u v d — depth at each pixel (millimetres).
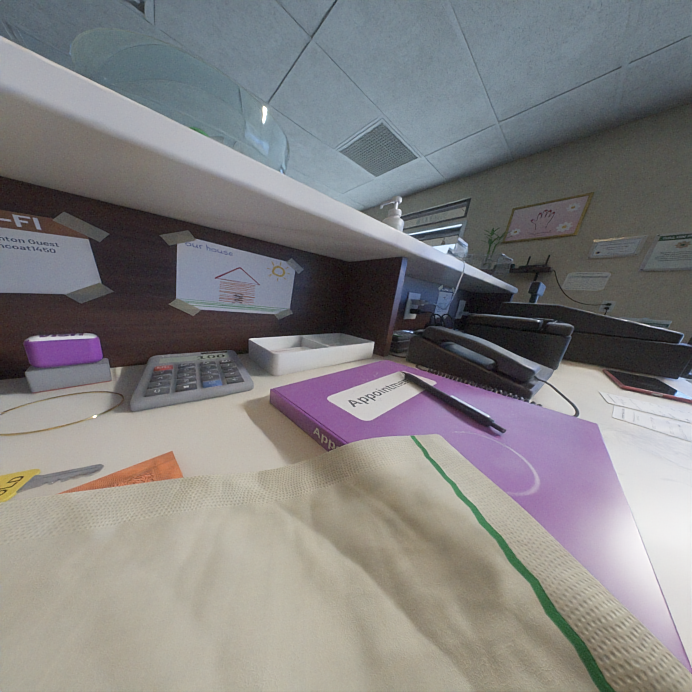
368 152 1994
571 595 72
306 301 436
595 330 521
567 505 109
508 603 72
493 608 71
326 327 492
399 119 1606
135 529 93
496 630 67
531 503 108
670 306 1427
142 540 89
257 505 110
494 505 102
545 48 1105
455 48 1139
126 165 155
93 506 101
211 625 68
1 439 142
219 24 1117
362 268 452
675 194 1374
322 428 156
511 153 1858
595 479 128
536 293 745
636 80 1217
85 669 59
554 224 1782
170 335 304
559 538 92
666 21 972
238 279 339
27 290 215
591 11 959
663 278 1436
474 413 185
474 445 151
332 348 338
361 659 65
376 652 66
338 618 73
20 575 76
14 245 203
